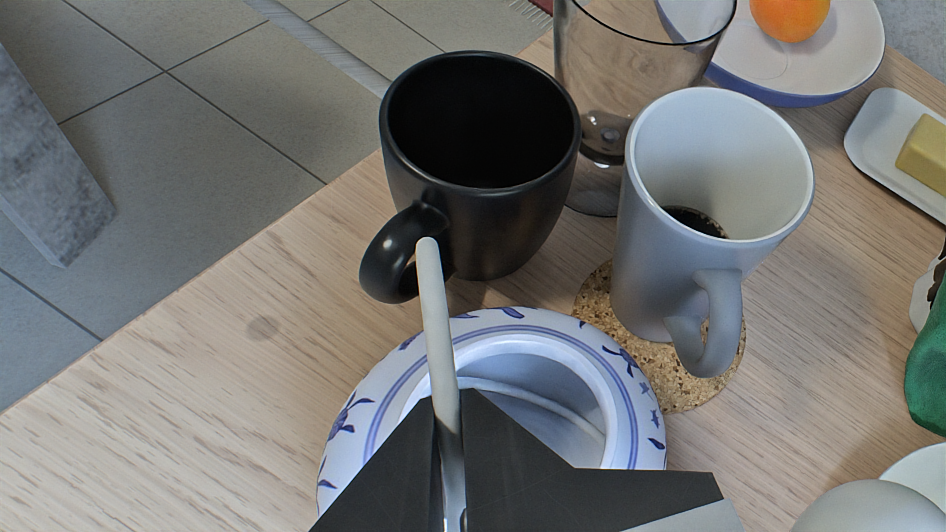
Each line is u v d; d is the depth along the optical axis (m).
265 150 1.128
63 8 1.130
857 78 0.530
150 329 0.321
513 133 0.385
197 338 0.326
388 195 0.394
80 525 0.279
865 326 0.466
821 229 0.495
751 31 0.571
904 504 0.199
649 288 0.340
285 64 1.218
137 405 0.305
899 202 0.537
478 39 1.396
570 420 0.354
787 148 0.341
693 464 0.378
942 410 0.450
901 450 0.428
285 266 0.356
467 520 0.109
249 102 1.160
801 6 0.529
